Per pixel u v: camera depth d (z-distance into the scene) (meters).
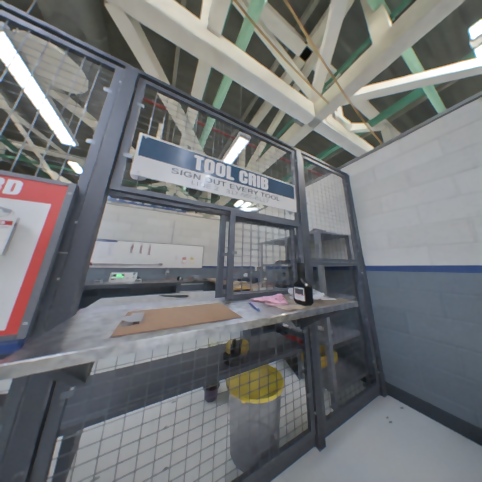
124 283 2.221
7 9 0.609
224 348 0.953
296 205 1.178
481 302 0.912
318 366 0.935
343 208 1.690
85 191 0.601
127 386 0.647
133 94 0.771
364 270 1.414
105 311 0.564
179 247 3.204
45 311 0.490
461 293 0.975
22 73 1.272
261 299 0.765
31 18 0.634
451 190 1.068
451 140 1.100
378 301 1.317
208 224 3.638
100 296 2.505
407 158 1.290
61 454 0.464
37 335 0.473
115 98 0.726
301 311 0.583
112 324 0.438
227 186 0.897
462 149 1.056
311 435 0.831
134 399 0.584
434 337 1.039
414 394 1.077
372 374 1.282
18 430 0.416
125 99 0.734
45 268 0.483
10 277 0.450
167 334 0.376
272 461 0.711
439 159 1.136
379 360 1.232
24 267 0.466
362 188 1.552
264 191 1.027
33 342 0.333
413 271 1.167
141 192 0.693
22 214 0.487
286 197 1.117
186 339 0.388
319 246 1.339
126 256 2.754
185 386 0.649
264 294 0.869
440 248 1.072
